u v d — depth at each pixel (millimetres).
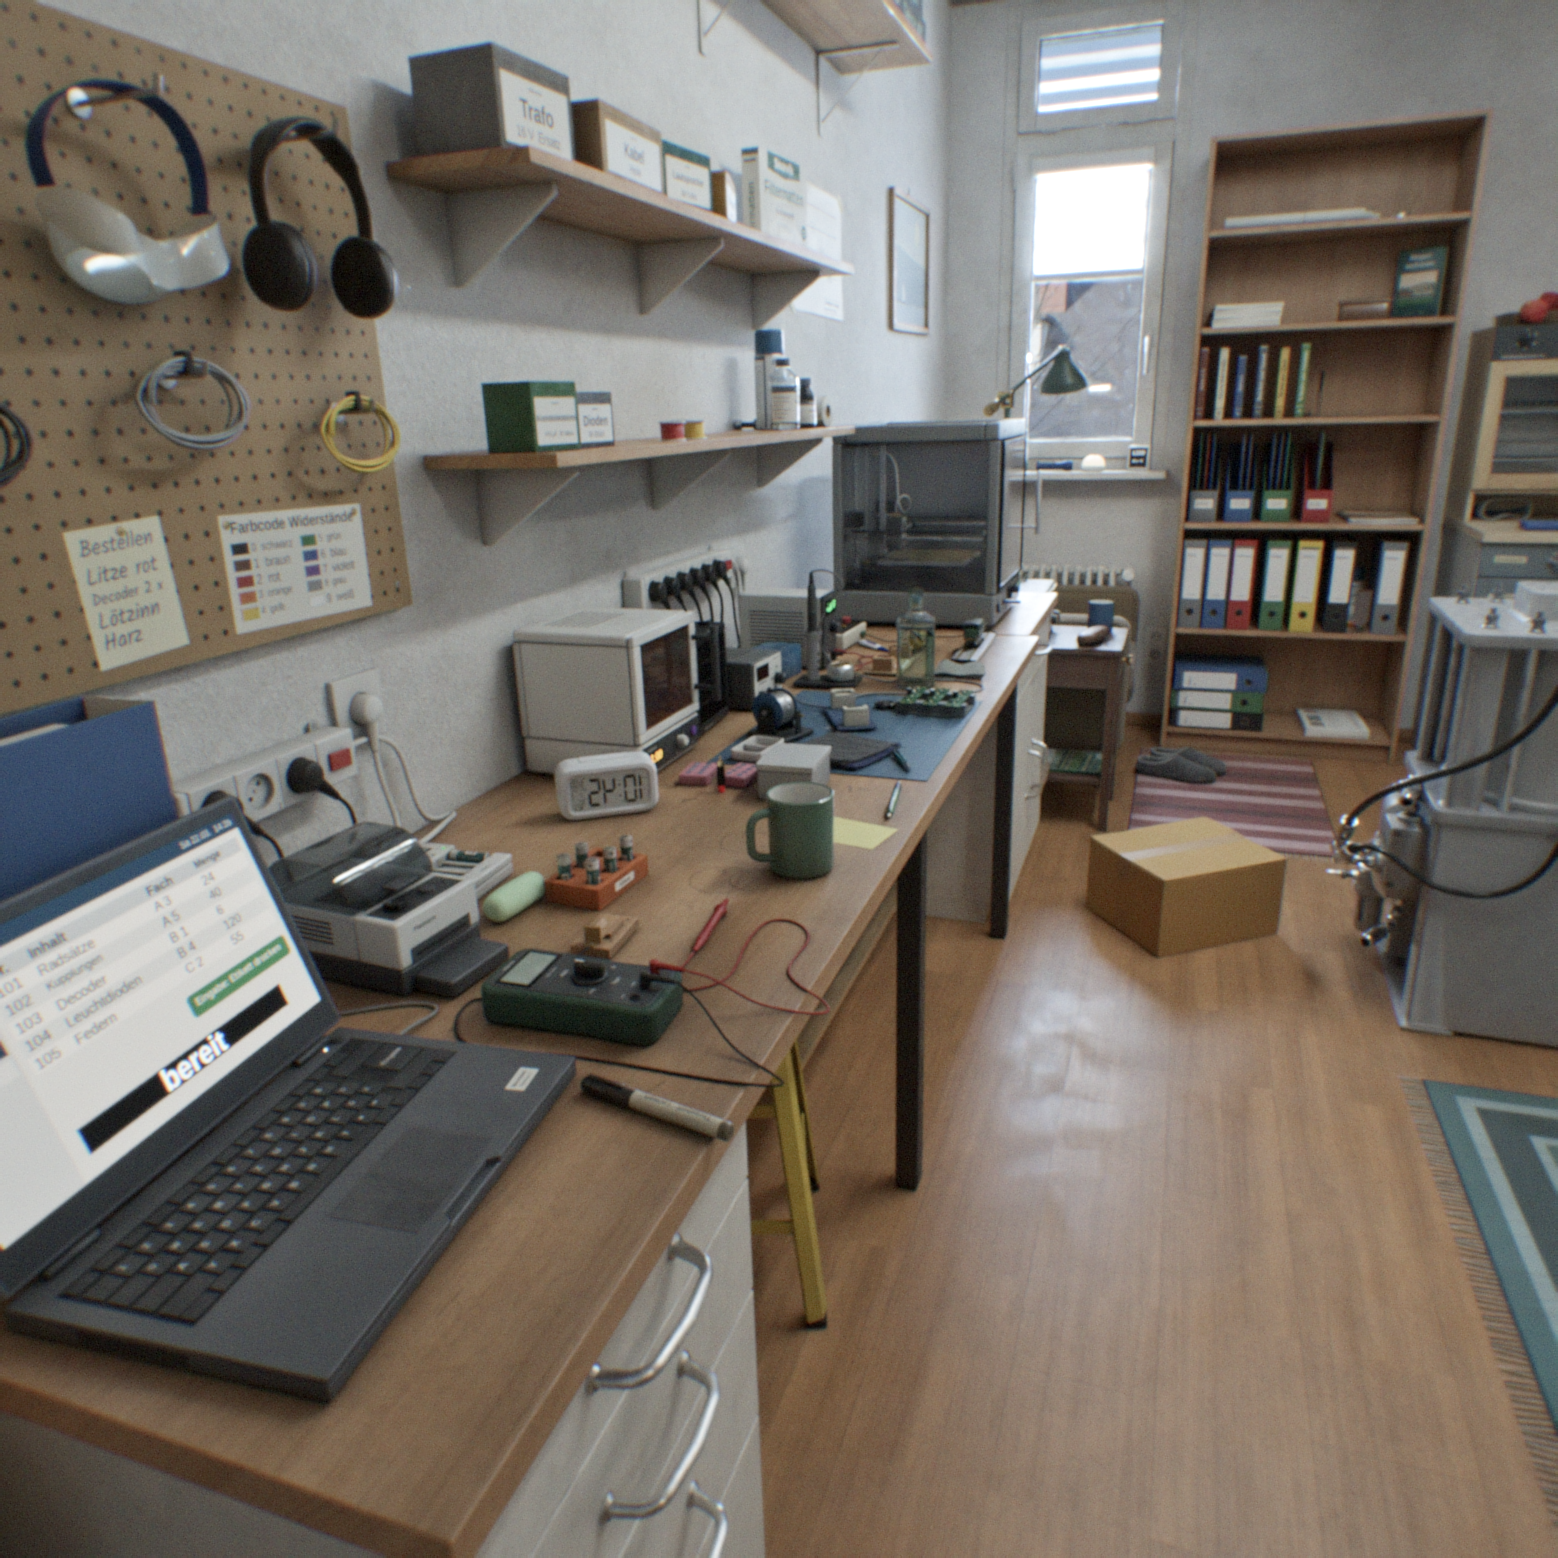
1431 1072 2181
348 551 1292
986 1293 1672
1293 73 3713
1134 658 3910
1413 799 2219
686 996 1042
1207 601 4010
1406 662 3842
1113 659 3264
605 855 1258
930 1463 1407
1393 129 3466
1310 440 4005
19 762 771
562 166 1326
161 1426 611
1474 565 3477
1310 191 3777
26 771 777
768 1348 1586
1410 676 4153
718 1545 881
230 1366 632
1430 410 3750
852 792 1577
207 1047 837
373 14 1289
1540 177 3580
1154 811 3575
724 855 1368
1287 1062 2227
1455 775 2163
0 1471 724
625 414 1938
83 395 969
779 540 2728
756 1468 1097
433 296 1430
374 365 1309
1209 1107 2093
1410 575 3847
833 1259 1748
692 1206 879
